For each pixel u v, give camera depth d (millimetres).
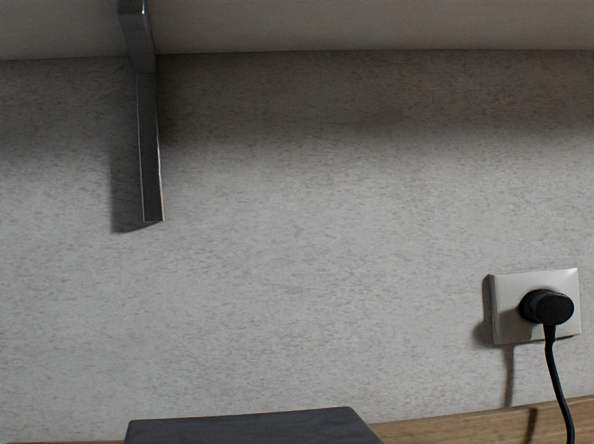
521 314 696
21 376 616
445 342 691
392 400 674
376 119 706
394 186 701
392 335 682
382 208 696
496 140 725
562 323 668
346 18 585
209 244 664
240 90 686
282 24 593
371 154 701
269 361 659
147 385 636
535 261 717
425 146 711
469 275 703
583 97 748
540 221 723
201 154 673
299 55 700
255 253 670
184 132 672
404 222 698
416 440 653
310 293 674
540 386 702
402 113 711
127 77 669
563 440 679
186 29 589
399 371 679
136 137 664
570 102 745
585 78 751
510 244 714
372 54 713
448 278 699
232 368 652
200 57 683
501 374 696
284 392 658
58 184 646
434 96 719
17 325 622
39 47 609
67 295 634
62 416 618
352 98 704
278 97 692
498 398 693
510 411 674
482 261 707
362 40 667
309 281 675
